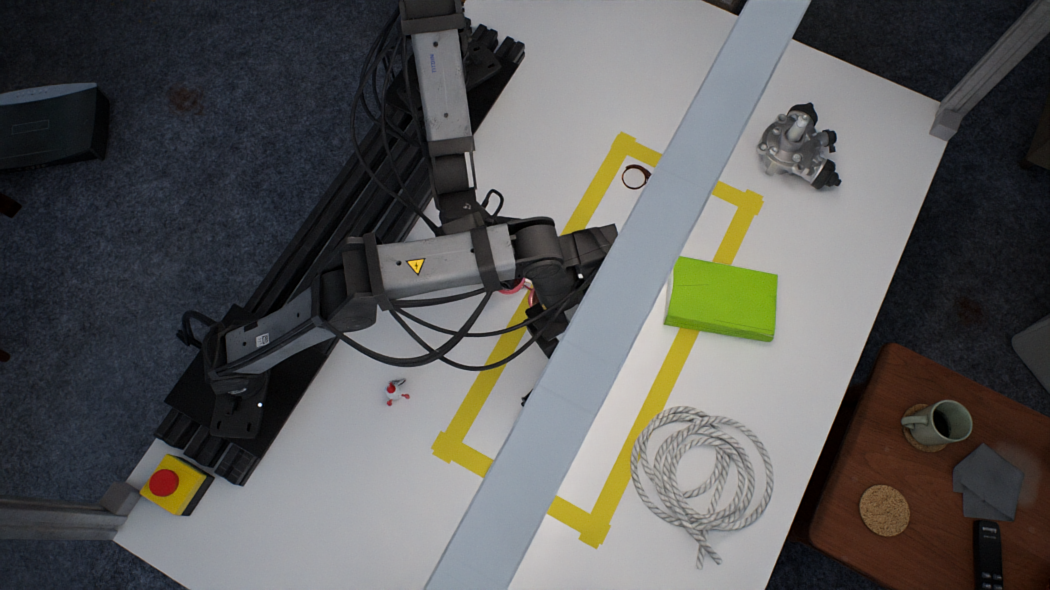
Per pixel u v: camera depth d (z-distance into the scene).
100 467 1.912
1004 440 1.522
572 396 0.383
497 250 0.878
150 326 2.039
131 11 2.391
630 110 1.393
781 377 1.223
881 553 1.449
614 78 1.417
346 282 0.867
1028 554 1.449
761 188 1.339
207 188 2.180
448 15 0.919
